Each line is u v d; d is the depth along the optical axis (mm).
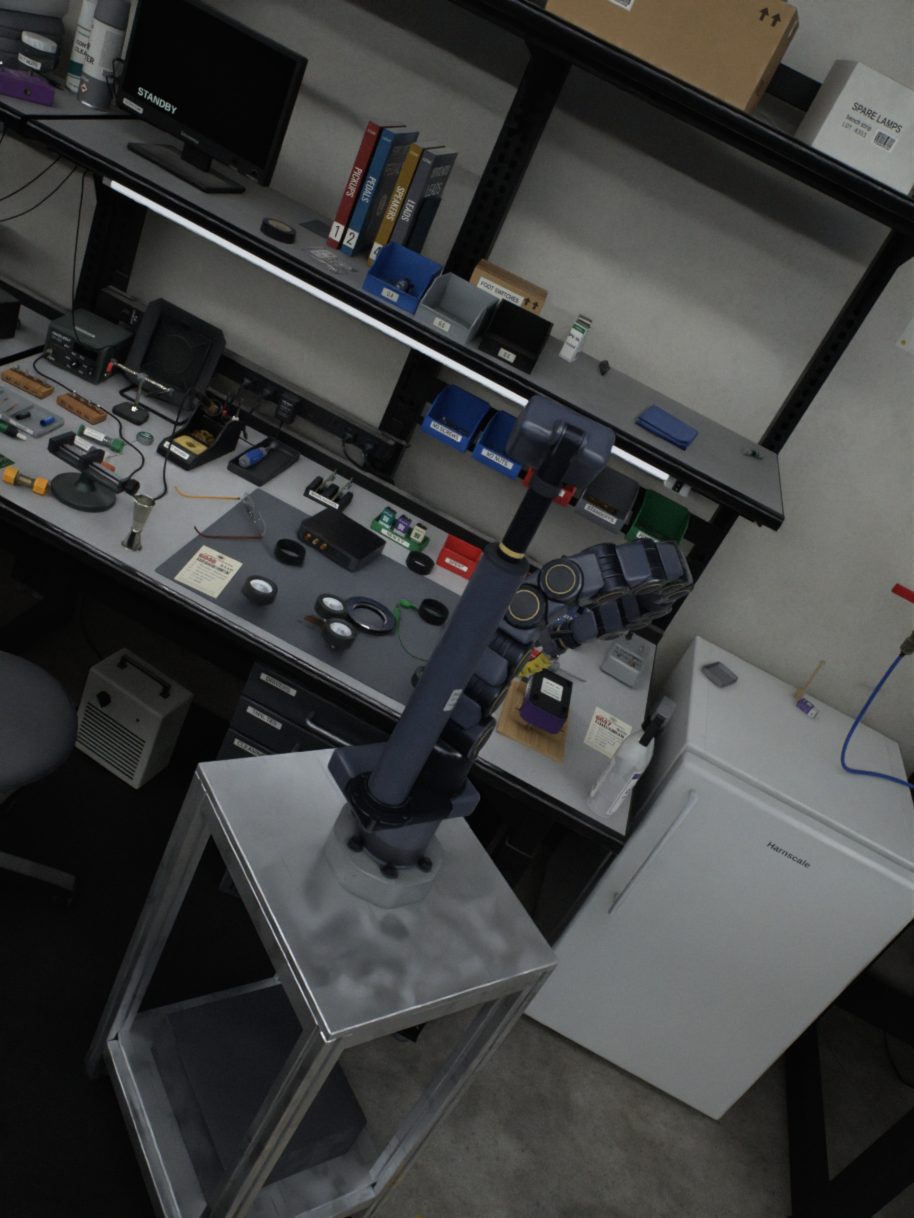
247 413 2379
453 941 1395
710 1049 2204
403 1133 1673
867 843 1969
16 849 2155
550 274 2231
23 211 2494
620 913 2115
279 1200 1651
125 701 2318
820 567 2343
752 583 2401
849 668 2425
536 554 2515
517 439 1056
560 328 2273
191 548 1884
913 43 1891
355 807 1246
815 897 1975
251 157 1911
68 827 2255
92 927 2082
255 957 2184
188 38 1875
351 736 1834
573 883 2320
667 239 2140
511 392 1841
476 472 2467
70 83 2121
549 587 1273
